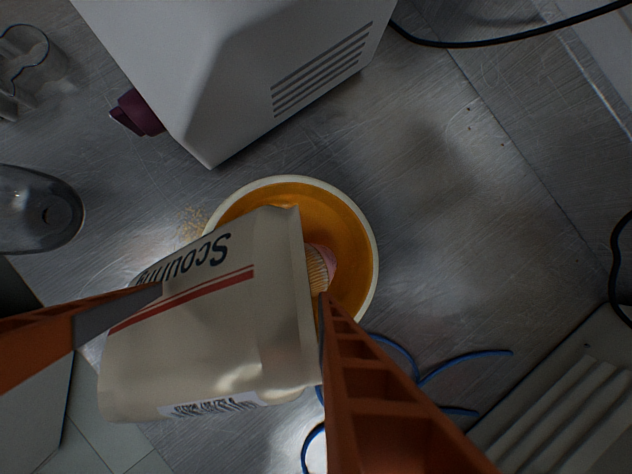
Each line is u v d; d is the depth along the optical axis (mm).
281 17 156
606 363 272
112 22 176
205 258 106
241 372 78
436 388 307
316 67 230
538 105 284
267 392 76
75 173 277
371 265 240
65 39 284
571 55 237
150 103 191
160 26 155
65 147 278
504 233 328
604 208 294
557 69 252
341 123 313
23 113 275
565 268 334
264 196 269
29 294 1048
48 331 62
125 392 103
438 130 326
